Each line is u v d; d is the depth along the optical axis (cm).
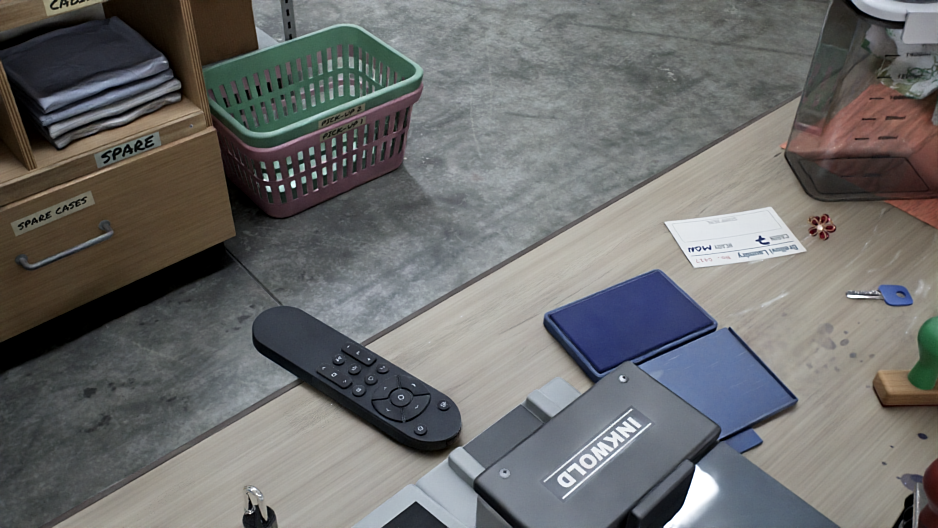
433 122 256.2
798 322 69.2
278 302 200.4
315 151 212.9
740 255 74.9
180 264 205.1
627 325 66.8
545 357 65.9
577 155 245.4
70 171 168.2
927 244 76.6
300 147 206.9
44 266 174.0
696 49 291.4
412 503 47.8
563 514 42.2
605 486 43.4
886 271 73.9
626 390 47.9
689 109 264.1
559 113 261.2
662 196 80.8
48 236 171.2
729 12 311.5
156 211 184.4
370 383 61.6
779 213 79.3
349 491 57.0
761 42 295.7
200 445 59.4
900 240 76.9
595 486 43.3
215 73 221.7
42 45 177.5
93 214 175.1
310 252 212.7
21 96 169.6
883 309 70.5
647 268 73.5
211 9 249.0
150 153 176.7
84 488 163.2
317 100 244.3
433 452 59.3
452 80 273.9
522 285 71.6
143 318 195.3
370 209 225.5
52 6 150.4
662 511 42.6
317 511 55.9
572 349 65.2
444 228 220.6
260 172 209.5
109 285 186.3
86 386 180.9
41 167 165.4
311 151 237.0
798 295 71.5
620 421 46.3
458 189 232.7
